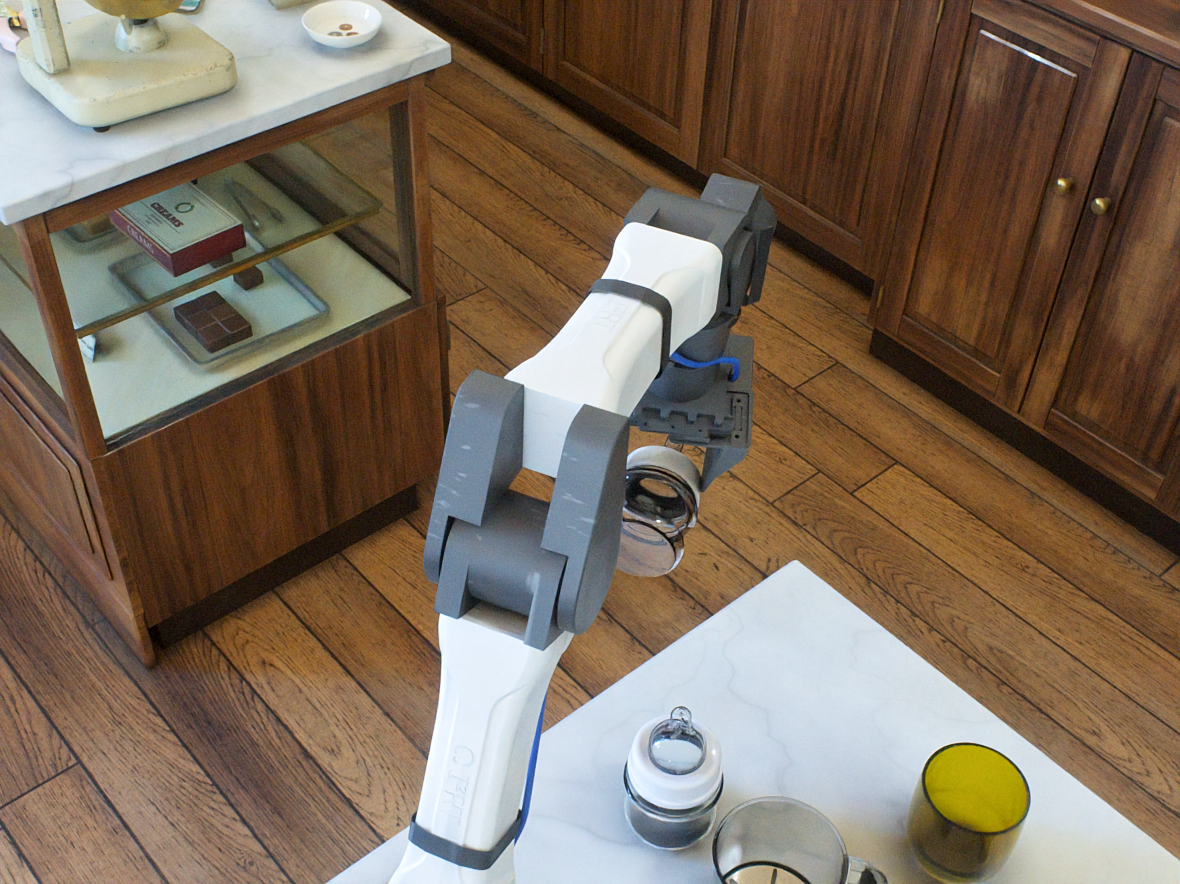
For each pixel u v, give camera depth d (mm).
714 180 985
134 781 2144
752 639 1210
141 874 2034
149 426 2041
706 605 2445
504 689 773
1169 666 2391
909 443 2768
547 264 3145
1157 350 2383
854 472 2702
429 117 3578
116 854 2055
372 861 1042
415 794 2149
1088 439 2577
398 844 1054
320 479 2328
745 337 1099
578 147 3504
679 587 2473
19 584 2415
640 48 3239
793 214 3090
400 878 826
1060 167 2379
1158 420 2443
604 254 3182
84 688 2265
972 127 2473
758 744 1132
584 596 754
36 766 2156
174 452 2080
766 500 2637
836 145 2906
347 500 2403
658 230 876
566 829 1069
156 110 1805
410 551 2507
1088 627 2446
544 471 784
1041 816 1094
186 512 2162
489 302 3037
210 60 1829
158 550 2165
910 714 1159
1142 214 2291
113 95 1760
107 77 1787
